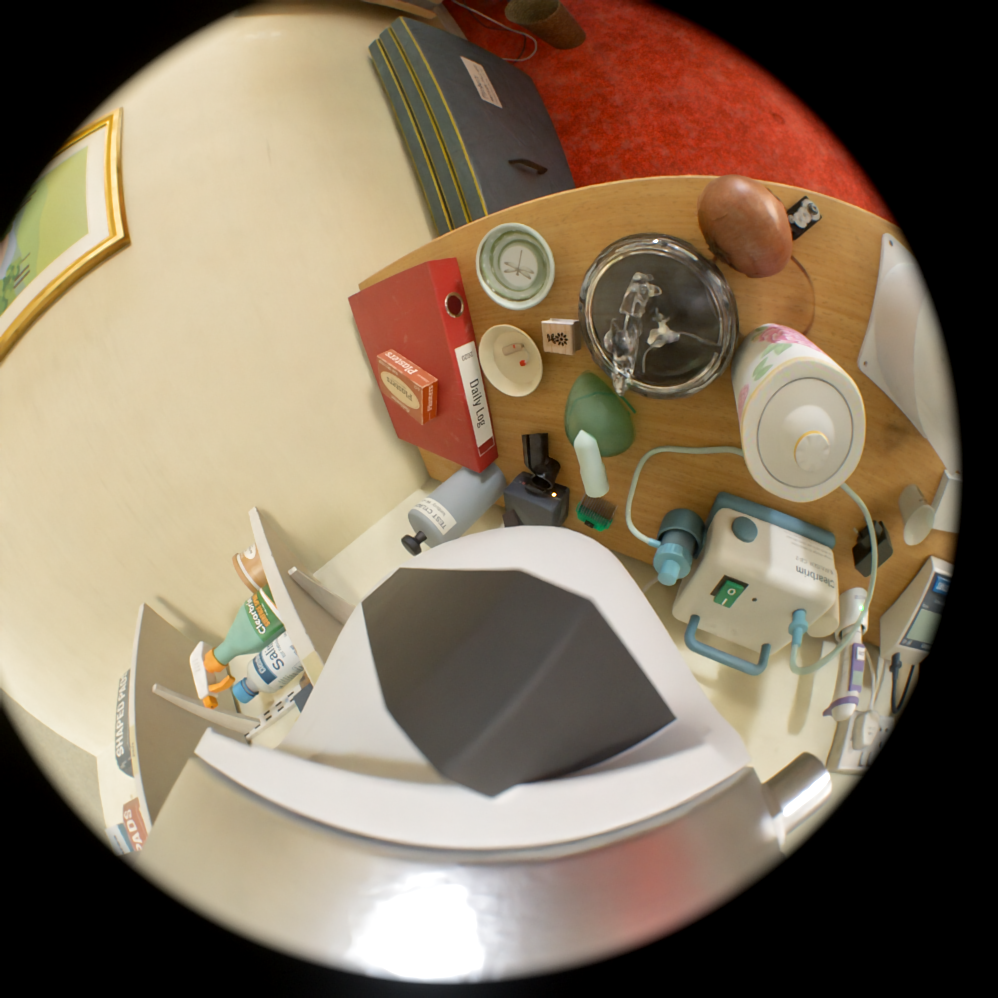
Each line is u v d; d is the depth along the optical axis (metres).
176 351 0.293
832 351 0.072
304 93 0.179
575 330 0.251
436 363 0.377
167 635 0.274
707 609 0.204
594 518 0.377
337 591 0.519
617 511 0.359
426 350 0.376
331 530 0.588
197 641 0.385
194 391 0.335
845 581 0.095
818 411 0.065
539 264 0.234
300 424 0.490
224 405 0.380
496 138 0.363
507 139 0.381
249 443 0.429
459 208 0.448
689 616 0.228
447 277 0.300
